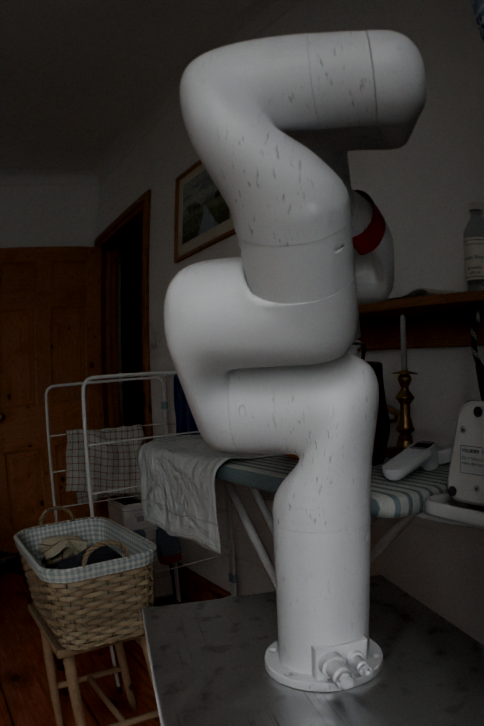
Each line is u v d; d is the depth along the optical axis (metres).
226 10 1.414
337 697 0.500
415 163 1.162
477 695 0.483
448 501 0.719
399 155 1.194
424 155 1.133
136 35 1.506
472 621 1.279
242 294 0.384
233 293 0.386
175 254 2.242
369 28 1.126
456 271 1.151
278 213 0.314
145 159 2.470
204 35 1.598
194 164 2.009
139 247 5.259
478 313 0.559
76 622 1.139
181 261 2.232
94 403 3.319
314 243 0.336
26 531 1.426
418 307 1.077
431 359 1.265
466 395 1.201
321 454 0.477
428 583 1.384
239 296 0.385
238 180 0.300
